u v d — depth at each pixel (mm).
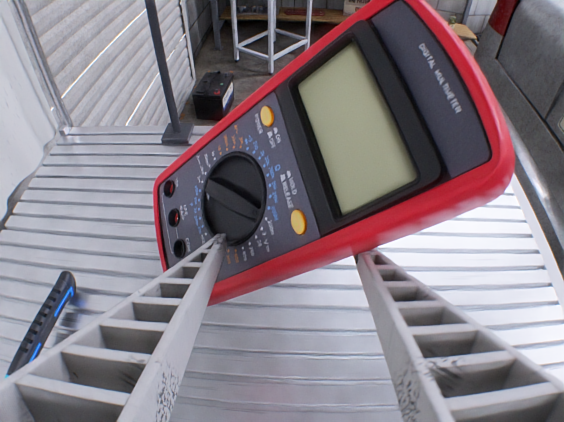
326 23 3055
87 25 1060
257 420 390
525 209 624
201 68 2468
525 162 973
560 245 778
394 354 91
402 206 116
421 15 115
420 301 104
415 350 81
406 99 114
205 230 182
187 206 193
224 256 171
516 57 1050
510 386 75
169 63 1851
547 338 447
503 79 1137
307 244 139
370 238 124
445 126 110
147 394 66
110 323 90
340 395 411
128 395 65
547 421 63
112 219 593
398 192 114
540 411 62
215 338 459
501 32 1129
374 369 433
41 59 617
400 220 116
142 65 1540
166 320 104
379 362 439
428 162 108
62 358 76
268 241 154
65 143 731
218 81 2004
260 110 164
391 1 124
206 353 445
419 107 116
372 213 123
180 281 117
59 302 446
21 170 641
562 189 832
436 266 538
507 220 607
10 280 509
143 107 1576
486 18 2951
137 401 63
